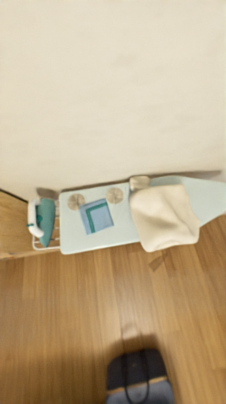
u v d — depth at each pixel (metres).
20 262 1.421
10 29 0.225
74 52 0.263
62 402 1.091
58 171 0.622
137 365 1.028
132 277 1.369
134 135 0.492
